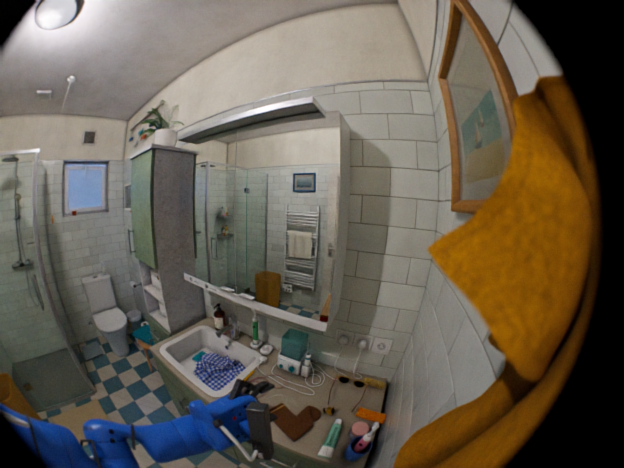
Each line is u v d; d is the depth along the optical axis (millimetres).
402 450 97
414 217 588
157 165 872
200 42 826
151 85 1207
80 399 703
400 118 558
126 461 78
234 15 632
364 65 577
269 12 624
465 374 157
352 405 557
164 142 973
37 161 600
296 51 707
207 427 179
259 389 314
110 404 846
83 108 1143
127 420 777
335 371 766
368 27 513
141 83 1131
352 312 741
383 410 537
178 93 1190
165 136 964
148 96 1377
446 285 375
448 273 60
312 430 464
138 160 929
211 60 988
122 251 2000
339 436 422
